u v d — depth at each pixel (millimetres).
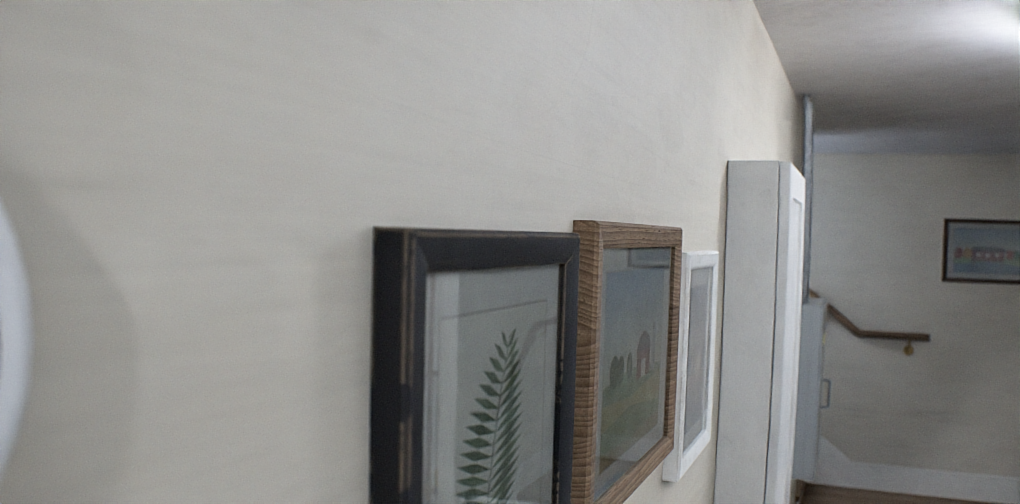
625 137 763
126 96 244
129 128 246
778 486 1335
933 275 4158
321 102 337
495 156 498
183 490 271
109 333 241
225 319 289
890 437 4248
